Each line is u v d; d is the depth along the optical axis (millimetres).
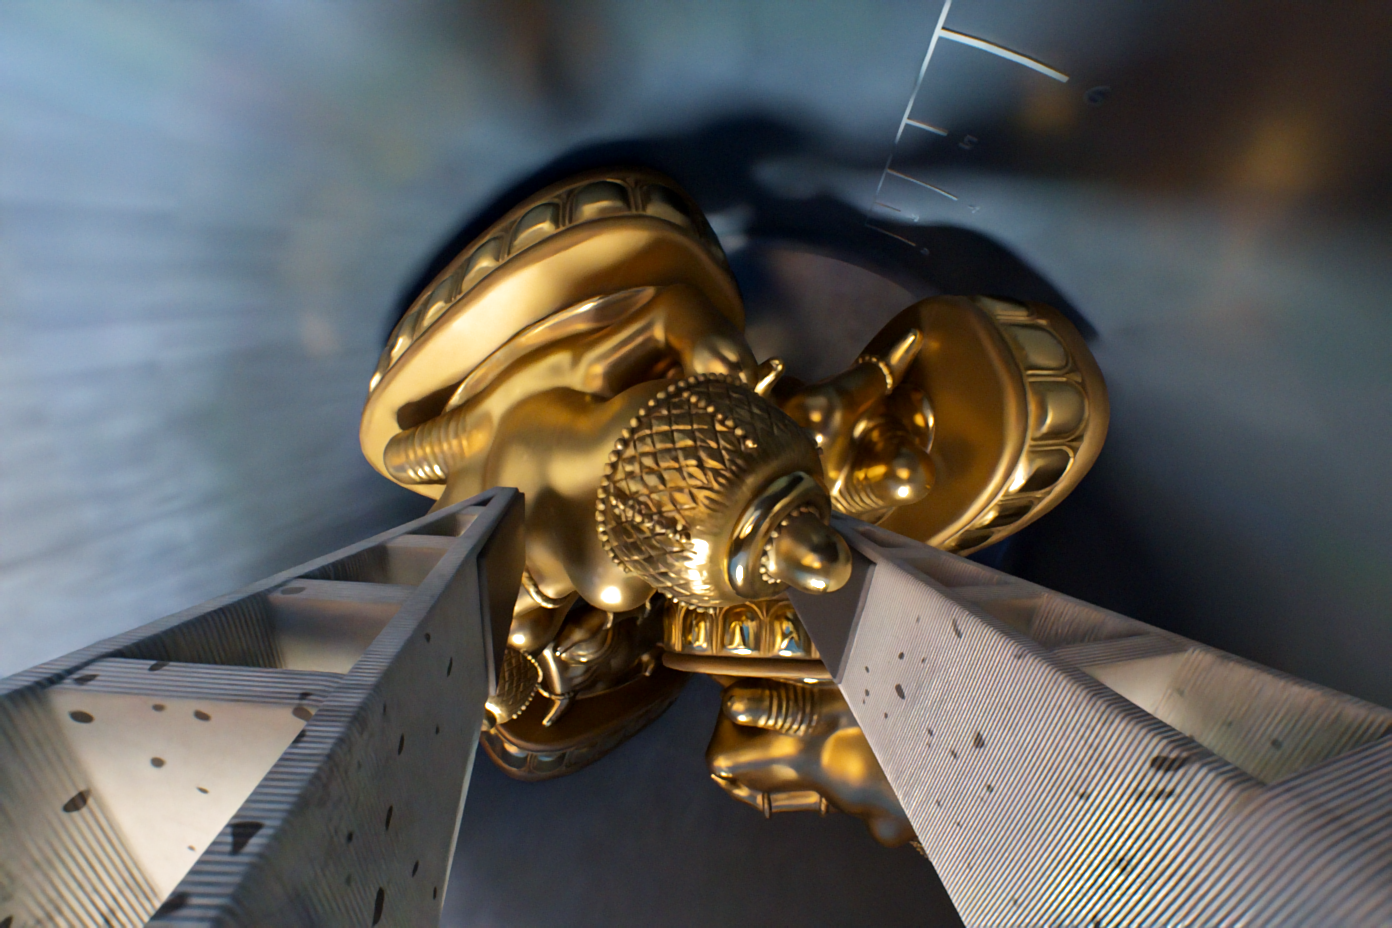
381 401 102
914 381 106
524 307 89
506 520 59
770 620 132
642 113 78
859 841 166
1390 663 52
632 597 72
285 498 126
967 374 89
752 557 54
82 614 89
